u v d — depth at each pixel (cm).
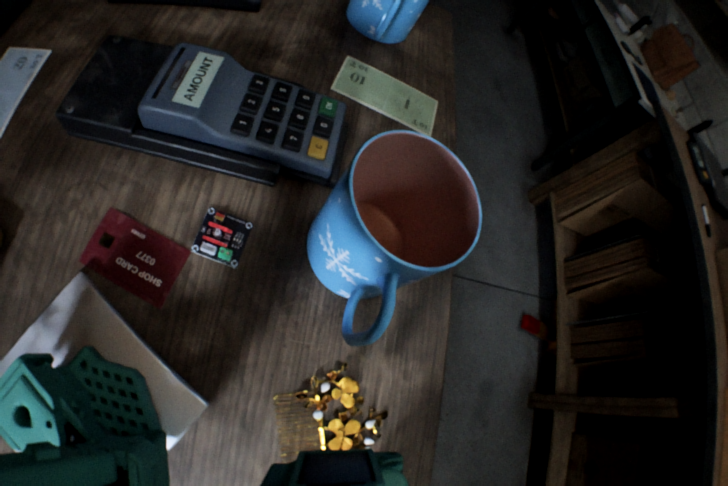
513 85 208.5
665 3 150.1
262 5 36.7
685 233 138.0
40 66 24.9
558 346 135.3
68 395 15.3
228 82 26.5
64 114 21.9
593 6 141.3
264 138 26.6
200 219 27.4
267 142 26.9
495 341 143.3
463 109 180.0
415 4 35.4
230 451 23.0
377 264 20.2
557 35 266.4
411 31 44.3
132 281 23.9
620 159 123.3
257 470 23.2
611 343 116.2
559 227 155.9
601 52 139.1
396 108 38.1
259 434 24.1
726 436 58.3
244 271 27.5
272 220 29.6
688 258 134.0
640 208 130.7
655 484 100.4
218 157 26.5
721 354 67.9
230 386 24.5
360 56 39.1
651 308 150.7
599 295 140.1
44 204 22.6
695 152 96.4
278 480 12.8
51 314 19.7
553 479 115.0
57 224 22.7
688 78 138.9
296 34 36.9
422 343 31.0
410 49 42.8
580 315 144.9
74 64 26.5
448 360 132.9
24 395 12.6
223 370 24.7
